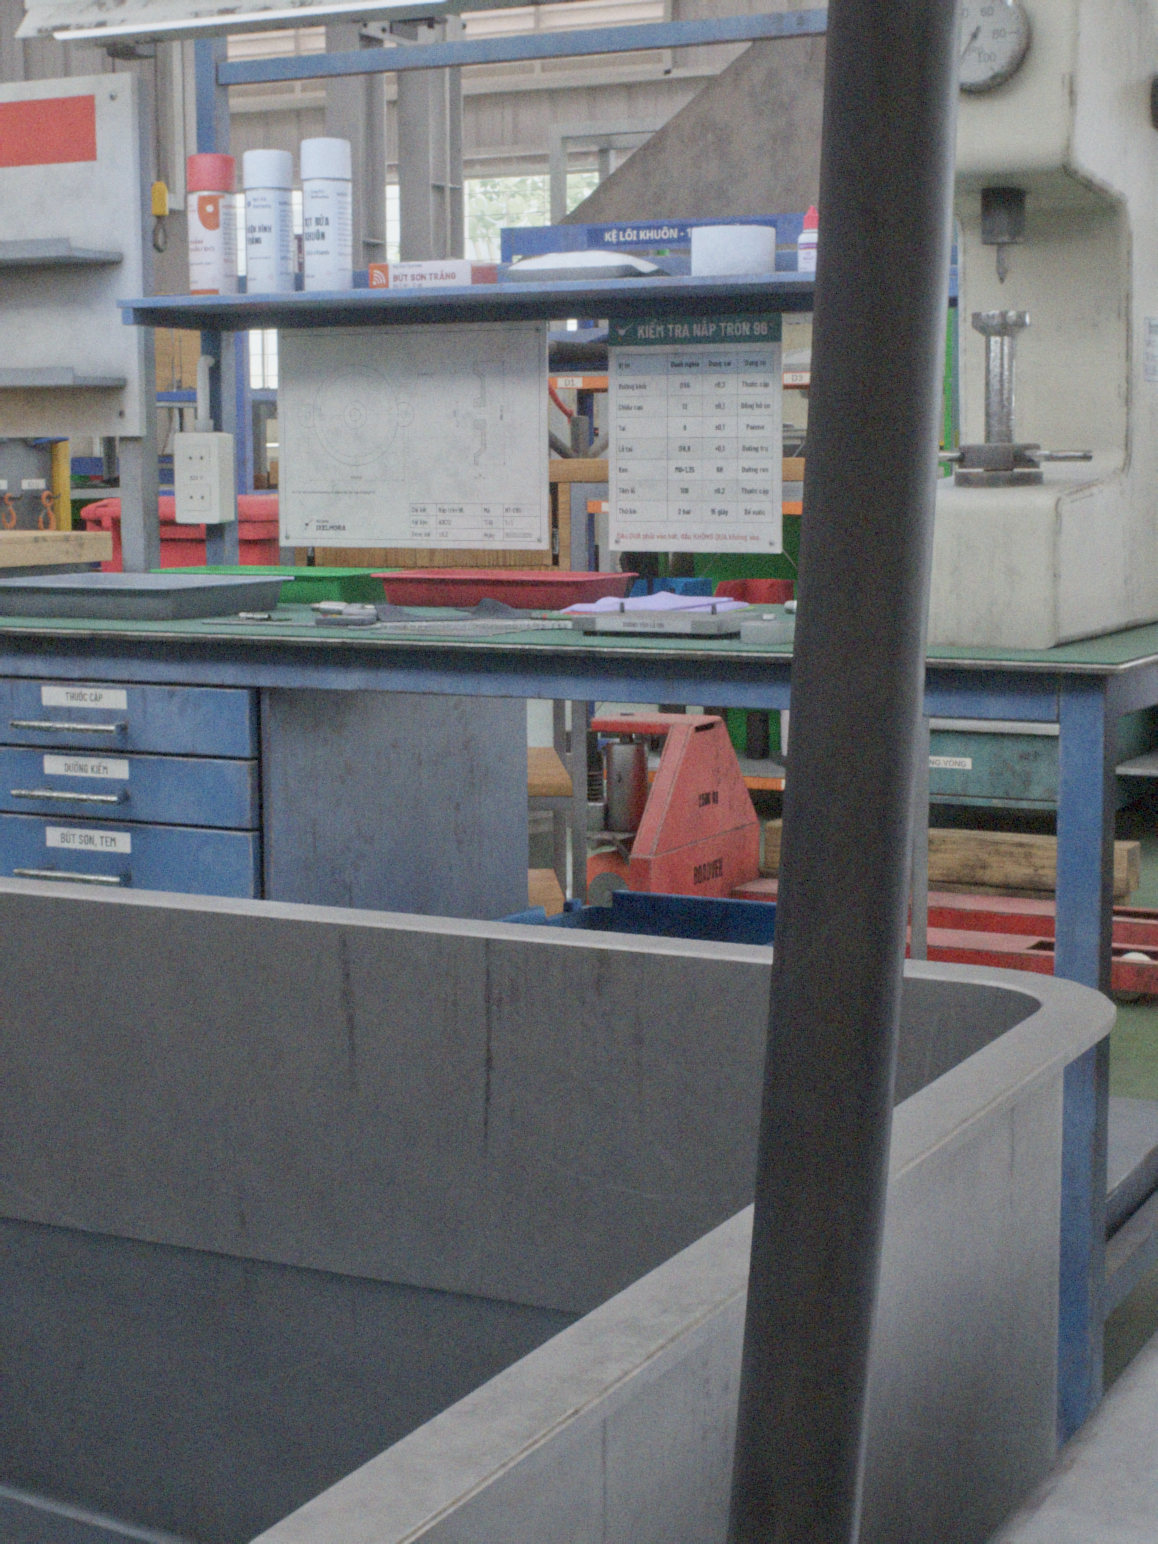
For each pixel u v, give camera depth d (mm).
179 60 13843
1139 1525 445
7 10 12882
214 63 3457
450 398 3342
